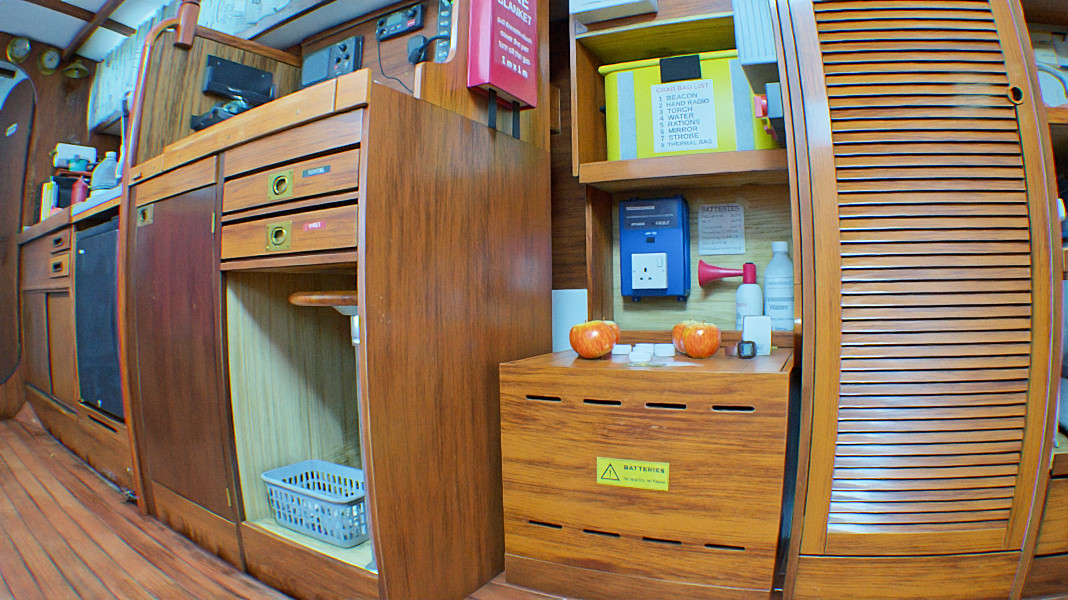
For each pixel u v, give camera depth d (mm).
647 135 1384
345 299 959
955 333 815
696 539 947
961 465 796
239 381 1062
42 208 1833
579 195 1756
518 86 1153
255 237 969
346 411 1333
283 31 1699
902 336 856
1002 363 770
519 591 1070
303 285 1228
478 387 1108
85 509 1163
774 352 1197
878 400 871
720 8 1258
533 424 1085
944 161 817
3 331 2045
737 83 1285
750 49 1005
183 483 1125
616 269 1611
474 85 1069
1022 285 755
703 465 946
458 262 1058
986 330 790
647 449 990
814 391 917
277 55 1690
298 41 1797
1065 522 695
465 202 1079
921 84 832
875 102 868
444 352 1016
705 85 1319
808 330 917
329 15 1634
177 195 1116
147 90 1276
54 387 1764
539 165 1339
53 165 2142
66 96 2160
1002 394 771
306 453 1210
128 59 2073
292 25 1665
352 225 857
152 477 1209
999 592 731
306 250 905
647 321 1572
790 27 918
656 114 1373
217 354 1029
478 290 1115
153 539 1099
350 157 862
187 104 1406
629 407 1005
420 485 941
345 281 1346
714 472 938
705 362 1073
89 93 2291
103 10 1793
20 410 1940
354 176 857
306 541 993
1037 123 730
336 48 1667
